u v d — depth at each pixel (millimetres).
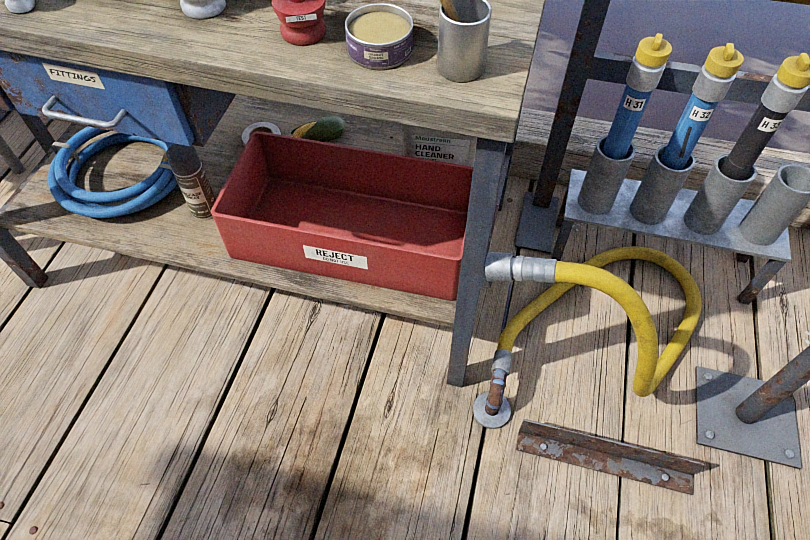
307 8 816
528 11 898
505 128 789
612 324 1610
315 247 1300
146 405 1484
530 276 1064
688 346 1574
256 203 1504
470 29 744
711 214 1449
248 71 823
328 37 863
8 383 1517
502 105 784
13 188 1875
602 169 1425
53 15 889
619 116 1323
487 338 1586
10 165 1878
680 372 1533
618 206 1560
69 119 962
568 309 1636
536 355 1559
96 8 899
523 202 1847
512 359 1552
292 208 1496
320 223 1470
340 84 807
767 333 1595
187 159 1329
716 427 1442
